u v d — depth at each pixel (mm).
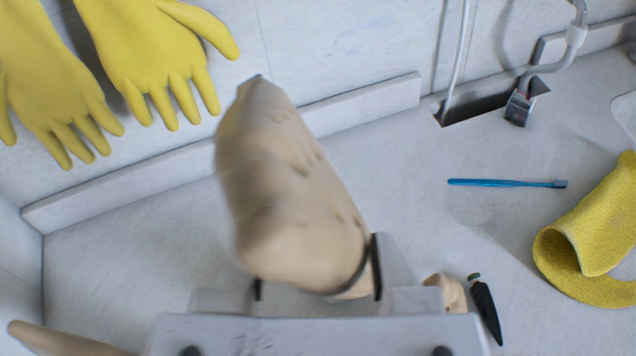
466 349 101
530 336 424
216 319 109
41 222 542
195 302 125
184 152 547
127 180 543
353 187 561
